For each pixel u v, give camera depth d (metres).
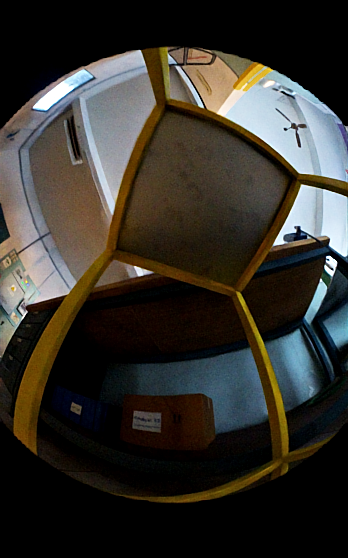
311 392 0.364
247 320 0.342
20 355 0.372
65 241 2.995
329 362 0.429
